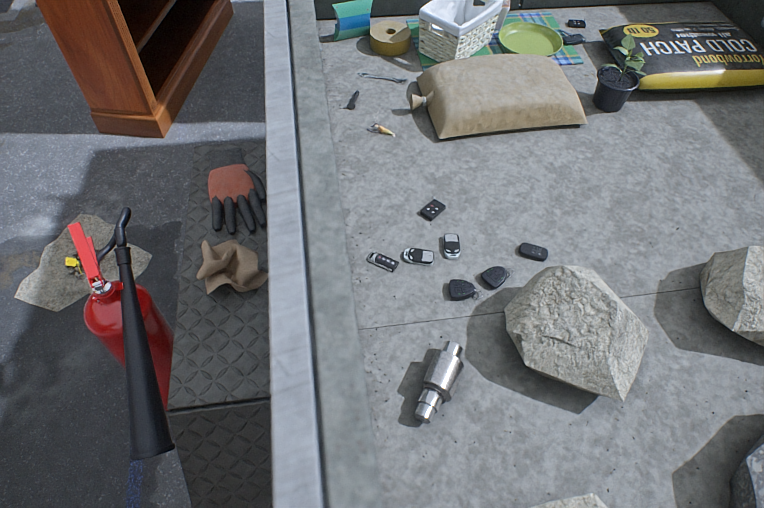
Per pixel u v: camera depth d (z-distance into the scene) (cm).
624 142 140.8
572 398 96.1
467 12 165.5
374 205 124.1
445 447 90.1
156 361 130.3
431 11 155.2
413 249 114.9
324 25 172.9
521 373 98.9
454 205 124.8
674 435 92.3
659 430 92.8
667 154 138.3
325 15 174.1
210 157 114.1
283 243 62.7
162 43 251.6
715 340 104.3
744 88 154.1
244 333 89.7
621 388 89.3
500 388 96.9
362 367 53.9
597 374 88.9
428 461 88.5
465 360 100.2
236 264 96.7
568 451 90.2
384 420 92.7
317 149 73.6
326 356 54.3
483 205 125.1
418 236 118.7
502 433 91.8
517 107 136.0
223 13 280.3
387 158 134.2
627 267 114.9
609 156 137.1
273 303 57.5
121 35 192.1
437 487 86.0
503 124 138.5
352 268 112.7
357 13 161.3
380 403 94.5
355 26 164.2
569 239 119.4
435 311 106.7
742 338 104.7
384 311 106.4
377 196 125.9
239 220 105.2
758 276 98.6
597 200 127.2
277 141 73.8
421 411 89.9
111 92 213.7
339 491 46.3
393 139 138.8
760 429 93.4
